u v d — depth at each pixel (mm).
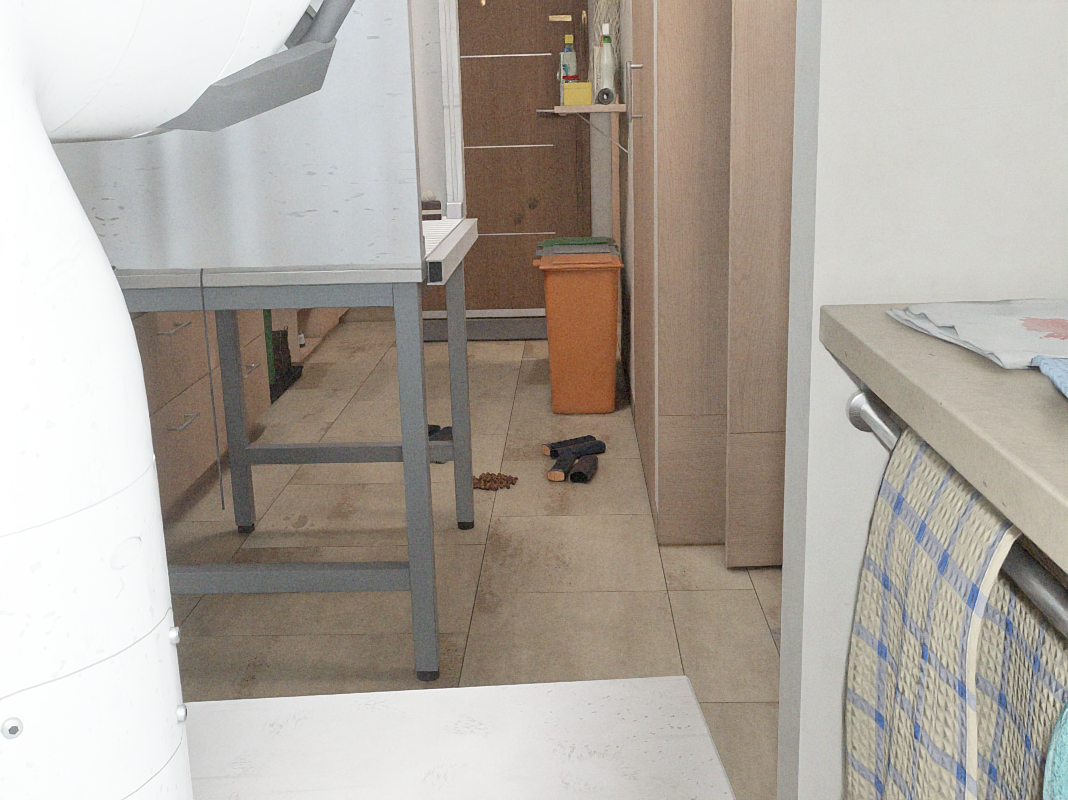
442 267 1994
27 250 198
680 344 2629
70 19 212
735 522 2564
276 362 4441
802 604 979
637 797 388
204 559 2747
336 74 1853
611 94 3711
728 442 2519
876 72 868
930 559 681
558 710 446
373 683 2128
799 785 1015
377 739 429
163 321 2861
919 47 863
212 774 409
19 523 204
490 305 5778
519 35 5461
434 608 2095
